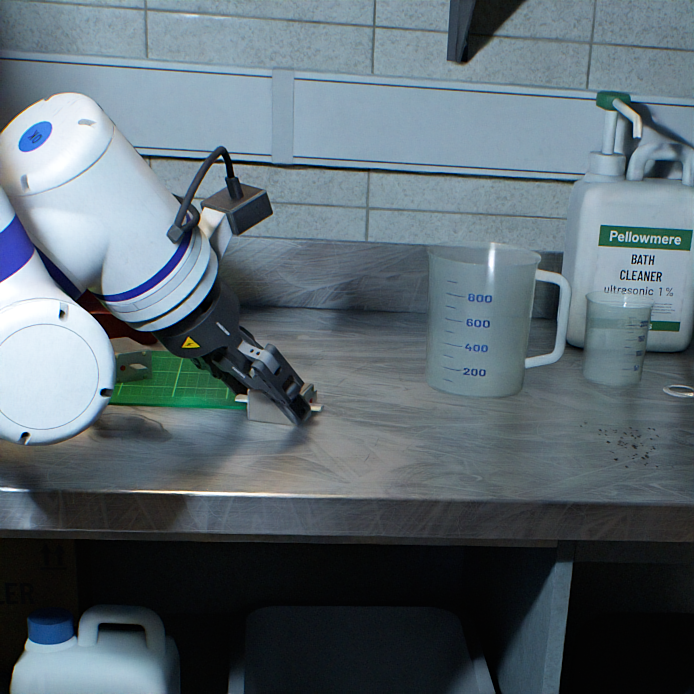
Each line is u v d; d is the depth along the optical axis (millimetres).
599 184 1503
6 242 864
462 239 1647
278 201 1599
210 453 1167
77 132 973
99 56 1486
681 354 1584
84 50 1503
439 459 1198
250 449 1184
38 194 974
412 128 1551
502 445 1245
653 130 1588
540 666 1262
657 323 1558
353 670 1605
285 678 1595
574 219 1538
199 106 1511
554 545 1191
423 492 1123
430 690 1621
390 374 1420
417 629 1602
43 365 874
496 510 1126
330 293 1637
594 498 1141
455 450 1223
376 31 1534
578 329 1552
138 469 1120
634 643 1676
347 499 1104
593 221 1500
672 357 1569
